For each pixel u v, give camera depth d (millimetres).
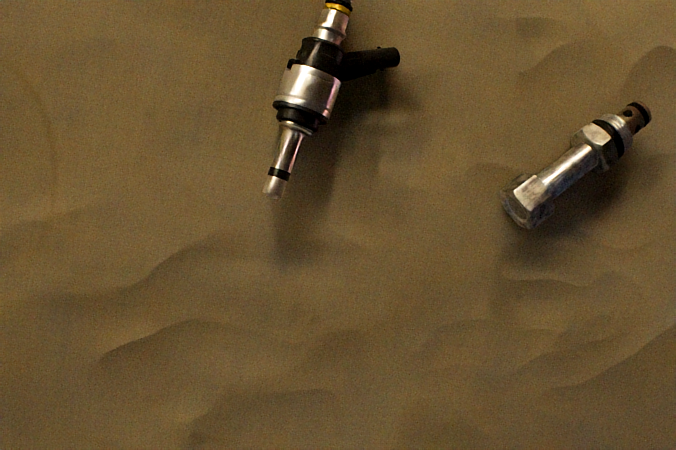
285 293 288
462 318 328
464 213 313
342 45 268
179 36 243
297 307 292
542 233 334
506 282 333
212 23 246
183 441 287
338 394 312
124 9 232
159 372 274
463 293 325
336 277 295
